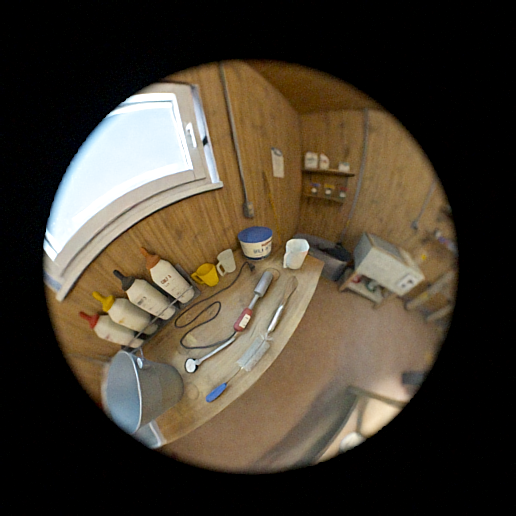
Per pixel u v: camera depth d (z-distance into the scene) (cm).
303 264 51.1
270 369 66.1
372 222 67.1
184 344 28.2
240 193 52.4
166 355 23.6
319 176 84.6
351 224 93.1
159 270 28.4
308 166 76.2
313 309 103.8
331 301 104.1
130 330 21.9
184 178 27.2
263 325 32.5
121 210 14.6
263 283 40.9
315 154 60.7
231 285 48.4
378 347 38.8
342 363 49.1
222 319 36.1
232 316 36.7
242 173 42.7
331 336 74.4
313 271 46.4
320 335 79.5
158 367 14.1
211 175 39.4
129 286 19.9
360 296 93.4
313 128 39.3
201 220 43.5
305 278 44.3
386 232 55.9
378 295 70.8
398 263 33.9
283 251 62.0
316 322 91.4
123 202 14.0
